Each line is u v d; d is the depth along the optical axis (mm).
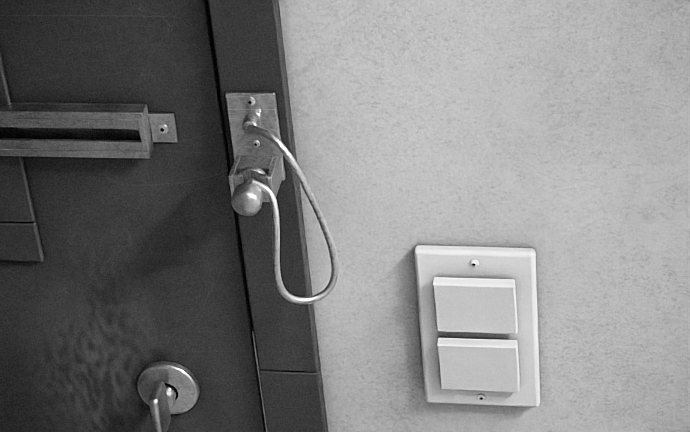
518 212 1106
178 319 1197
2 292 1209
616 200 1090
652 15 1019
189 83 1094
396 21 1047
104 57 1093
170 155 1125
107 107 1107
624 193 1087
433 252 1124
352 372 1198
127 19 1076
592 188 1088
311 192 1081
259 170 1084
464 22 1040
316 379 1196
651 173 1076
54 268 1190
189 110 1104
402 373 1191
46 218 1168
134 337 1212
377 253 1141
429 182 1105
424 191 1109
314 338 1178
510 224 1112
